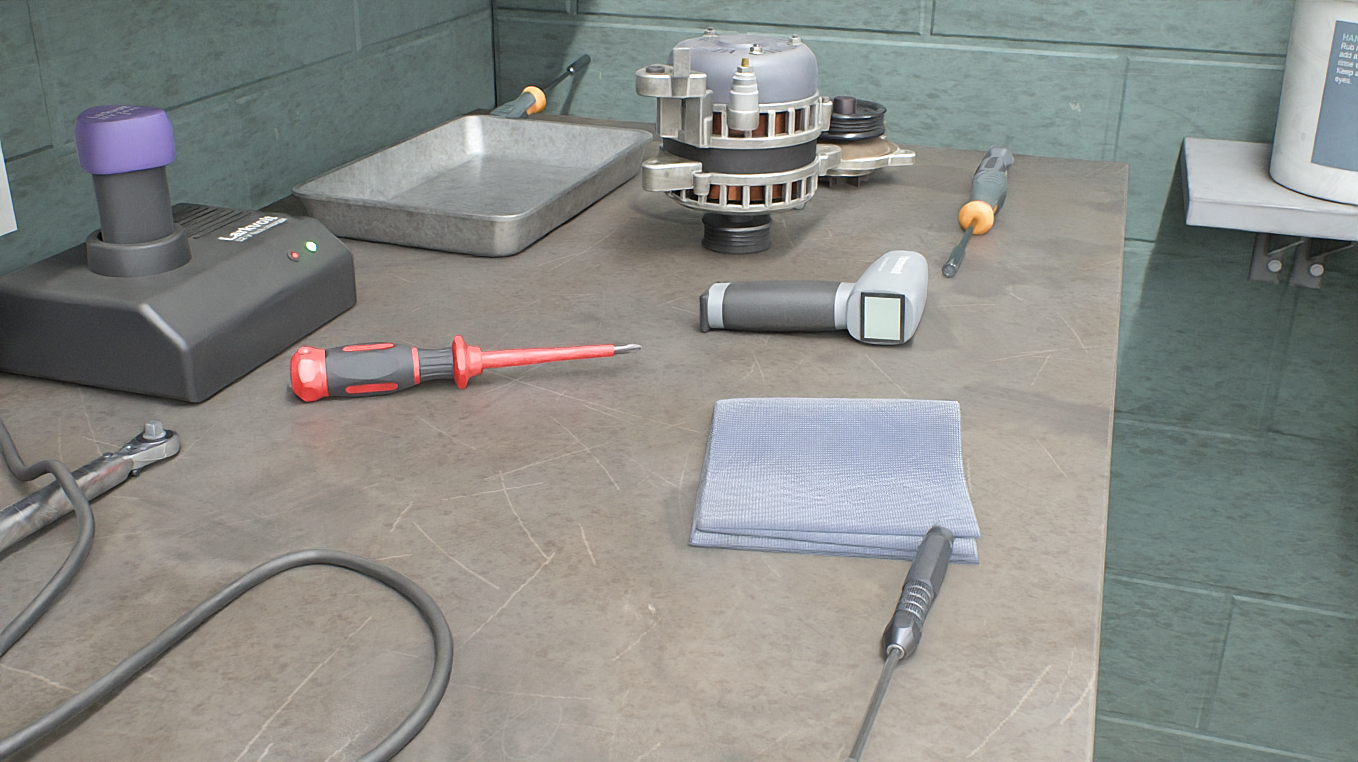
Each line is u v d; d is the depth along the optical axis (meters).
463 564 0.633
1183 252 1.414
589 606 0.602
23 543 0.646
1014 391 0.824
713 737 0.519
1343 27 1.097
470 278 1.005
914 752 0.512
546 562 0.636
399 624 0.587
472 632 0.582
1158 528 1.537
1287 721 1.579
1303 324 1.402
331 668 0.557
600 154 1.292
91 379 0.801
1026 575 0.630
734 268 1.032
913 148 1.390
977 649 0.575
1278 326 1.411
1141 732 1.644
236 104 1.121
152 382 0.787
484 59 1.548
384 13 1.323
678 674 0.556
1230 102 1.342
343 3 1.252
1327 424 1.432
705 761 0.506
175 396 0.787
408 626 0.586
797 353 0.877
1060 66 1.379
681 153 1.018
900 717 0.532
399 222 1.055
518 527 0.666
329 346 0.879
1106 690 1.638
